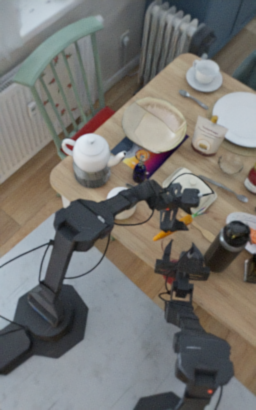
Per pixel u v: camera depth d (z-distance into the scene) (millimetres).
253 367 1832
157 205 1089
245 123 1507
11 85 1669
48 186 2214
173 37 2024
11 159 2007
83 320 1111
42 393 1031
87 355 1078
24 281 1162
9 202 2157
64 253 816
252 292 1220
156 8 2046
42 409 1014
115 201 932
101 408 1021
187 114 1527
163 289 1979
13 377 1045
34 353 1065
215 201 1359
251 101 1547
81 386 1043
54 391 1034
